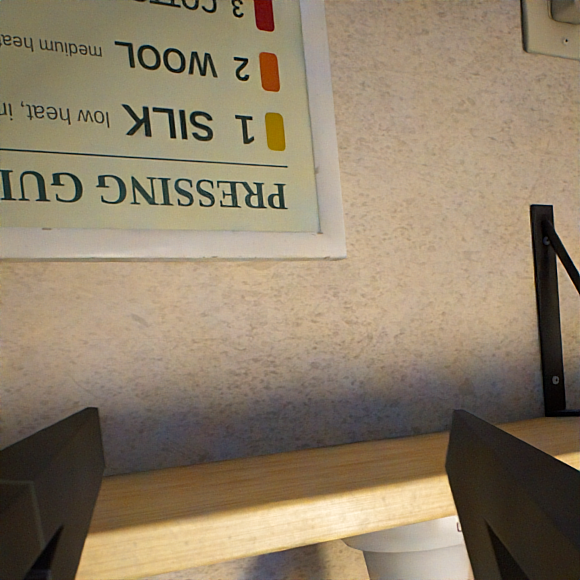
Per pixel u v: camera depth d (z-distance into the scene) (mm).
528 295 672
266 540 317
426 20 612
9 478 90
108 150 486
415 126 610
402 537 442
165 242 500
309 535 326
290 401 564
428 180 618
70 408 490
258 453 553
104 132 485
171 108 505
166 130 504
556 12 659
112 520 308
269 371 556
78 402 492
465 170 635
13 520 85
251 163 533
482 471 107
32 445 99
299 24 548
